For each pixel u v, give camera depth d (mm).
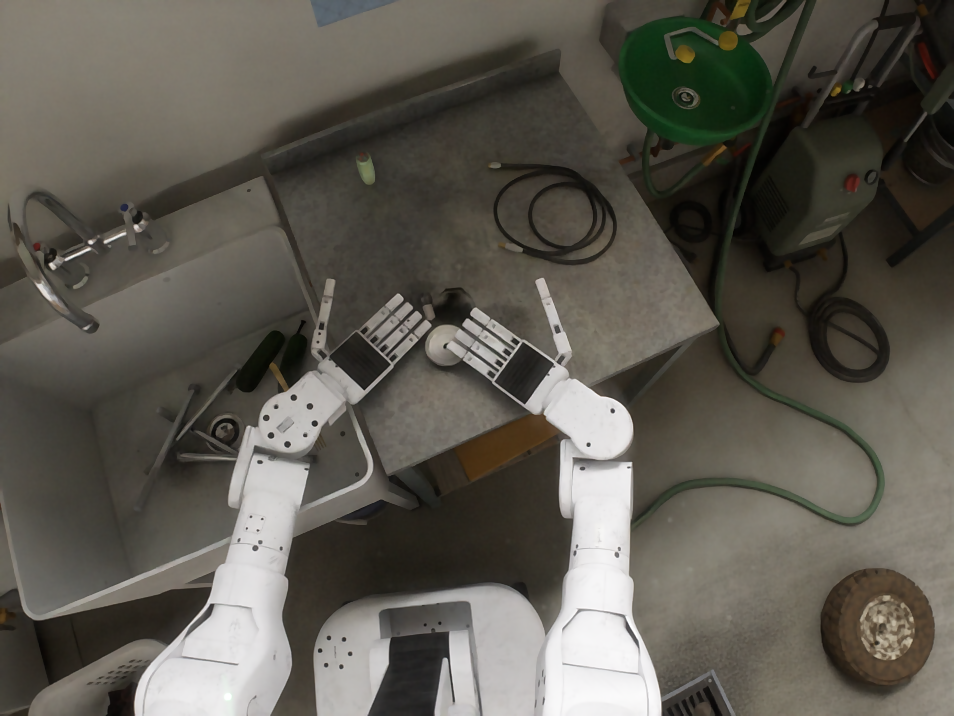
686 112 1137
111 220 1103
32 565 886
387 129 1098
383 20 969
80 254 954
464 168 1073
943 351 1863
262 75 965
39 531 937
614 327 971
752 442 1777
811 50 1607
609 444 770
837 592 1579
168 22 804
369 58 1031
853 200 1621
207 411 1251
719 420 1800
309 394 805
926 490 1716
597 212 1041
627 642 674
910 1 1557
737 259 1977
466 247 1021
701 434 1787
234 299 1172
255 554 718
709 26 1125
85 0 716
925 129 1737
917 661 1459
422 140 1094
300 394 802
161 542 1163
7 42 711
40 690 1485
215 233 1036
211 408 1253
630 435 766
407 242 1025
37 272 719
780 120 1925
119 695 1542
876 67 1681
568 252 1016
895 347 1870
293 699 1559
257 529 735
